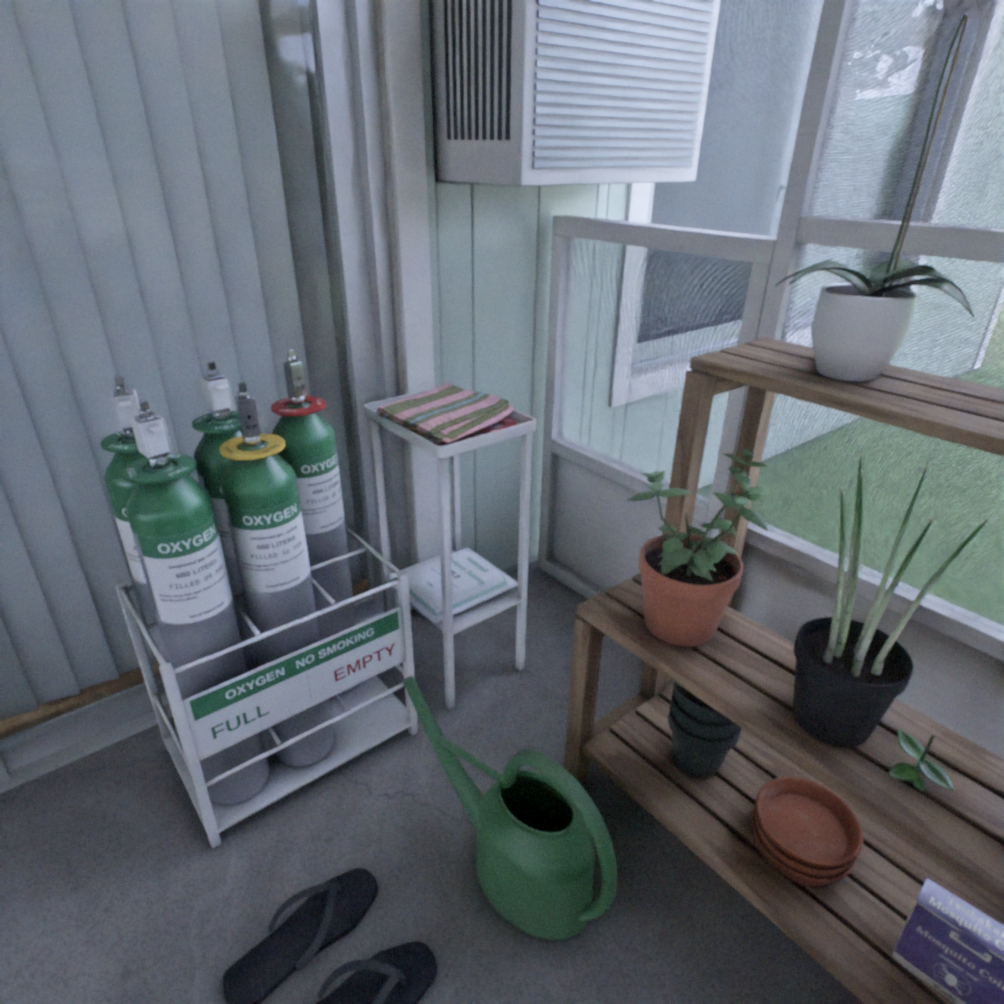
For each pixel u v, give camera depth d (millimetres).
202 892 1109
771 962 1027
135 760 1342
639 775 1165
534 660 1615
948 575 1110
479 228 1447
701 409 1060
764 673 972
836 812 1053
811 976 1011
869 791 797
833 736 846
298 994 979
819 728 852
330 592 1322
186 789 1283
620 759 1194
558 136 1181
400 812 1243
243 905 1091
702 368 1041
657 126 1313
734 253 1213
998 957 804
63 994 979
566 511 1826
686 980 1002
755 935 1061
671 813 1100
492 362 1609
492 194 1437
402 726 1378
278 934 1038
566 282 1584
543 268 1600
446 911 1085
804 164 1078
